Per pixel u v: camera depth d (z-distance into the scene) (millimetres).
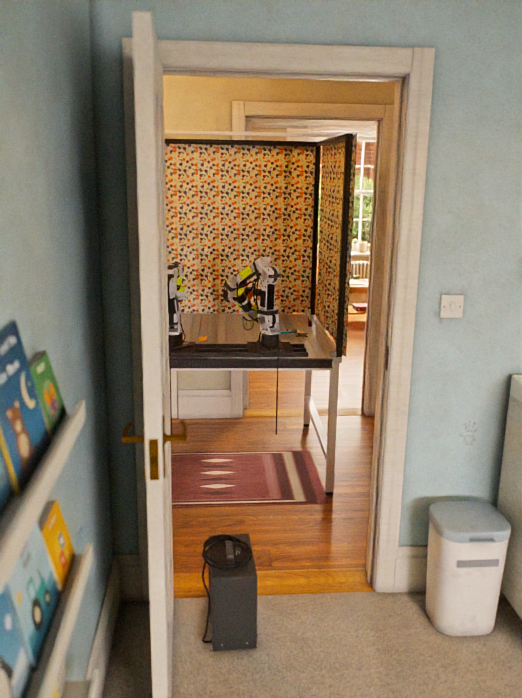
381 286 4585
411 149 2366
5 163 1268
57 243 1704
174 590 2792
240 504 3518
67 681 1724
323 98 4269
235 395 4699
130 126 2268
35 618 1303
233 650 2457
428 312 2539
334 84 4253
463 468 2715
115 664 2378
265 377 5667
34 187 1480
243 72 2314
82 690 1696
